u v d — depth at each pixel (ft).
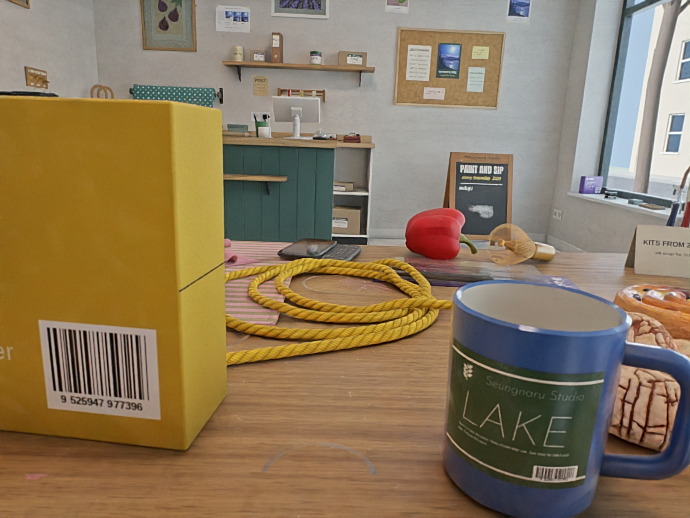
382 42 14.725
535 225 16.065
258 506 0.780
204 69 14.808
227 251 2.404
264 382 1.173
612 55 13.834
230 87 14.937
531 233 16.123
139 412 0.897
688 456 0.731
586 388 0.704
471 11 14.574
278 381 1.180
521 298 0.934
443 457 0.877
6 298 0.878
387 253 2.563
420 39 14.688
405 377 1.225
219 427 0.986
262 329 1.423
